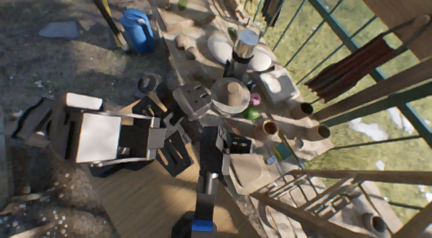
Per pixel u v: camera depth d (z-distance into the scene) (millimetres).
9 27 1731
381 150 1814
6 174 929
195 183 700
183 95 200
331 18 731
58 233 1193
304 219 551
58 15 1871
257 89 860
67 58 1696
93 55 1751
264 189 1218
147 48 1775
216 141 323
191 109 194
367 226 584
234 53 644
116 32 1528
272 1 771
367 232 593
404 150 1856
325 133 737
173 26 893
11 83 1528
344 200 635
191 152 744
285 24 2334
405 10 429
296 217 602
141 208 641
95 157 132
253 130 766
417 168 1781
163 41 1654
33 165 1321
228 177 682
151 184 675
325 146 796
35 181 1285
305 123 813
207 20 961
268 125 732
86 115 125
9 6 1823
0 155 956
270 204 821
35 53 1667
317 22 2394
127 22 1498
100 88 1630
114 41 1836
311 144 776
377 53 488
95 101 182
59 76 1616
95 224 1241
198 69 763
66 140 128
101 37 1846
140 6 2094
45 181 1294
